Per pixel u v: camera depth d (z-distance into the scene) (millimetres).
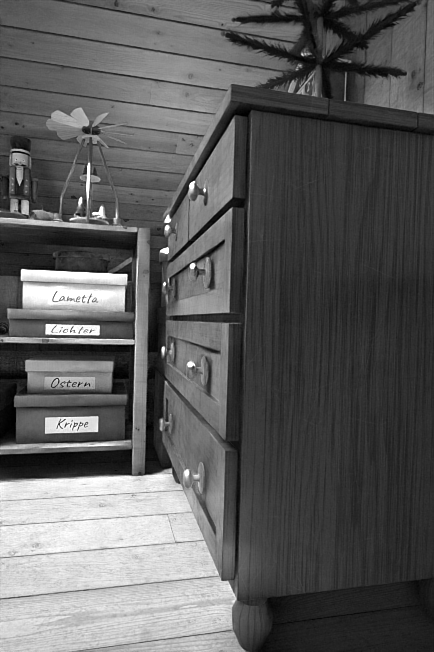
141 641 688
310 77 1215
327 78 889
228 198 660
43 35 1371
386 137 682
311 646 686
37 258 2234
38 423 1386
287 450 658
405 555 708
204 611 763
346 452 680
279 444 655
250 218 636
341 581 684
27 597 788
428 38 879
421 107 895
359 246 676
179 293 1168
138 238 1393
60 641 683
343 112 648
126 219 2066
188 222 1009
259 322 643
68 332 1386
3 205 1925
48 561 905
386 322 690
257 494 649
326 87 934
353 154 670
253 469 647
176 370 1144
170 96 1578
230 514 650
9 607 760
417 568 714
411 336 700
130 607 768
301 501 665
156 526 1071
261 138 637
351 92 1163
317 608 779
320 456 670
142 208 2017
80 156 1752
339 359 673
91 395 1418
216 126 693
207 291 828
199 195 883
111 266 2342
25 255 2207
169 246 1330
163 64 1480
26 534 1014
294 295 654
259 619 662
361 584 692
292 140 648
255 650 671
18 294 2342
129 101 1579
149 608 767
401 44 962
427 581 757
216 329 717
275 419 653
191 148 1770
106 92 1543
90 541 990
